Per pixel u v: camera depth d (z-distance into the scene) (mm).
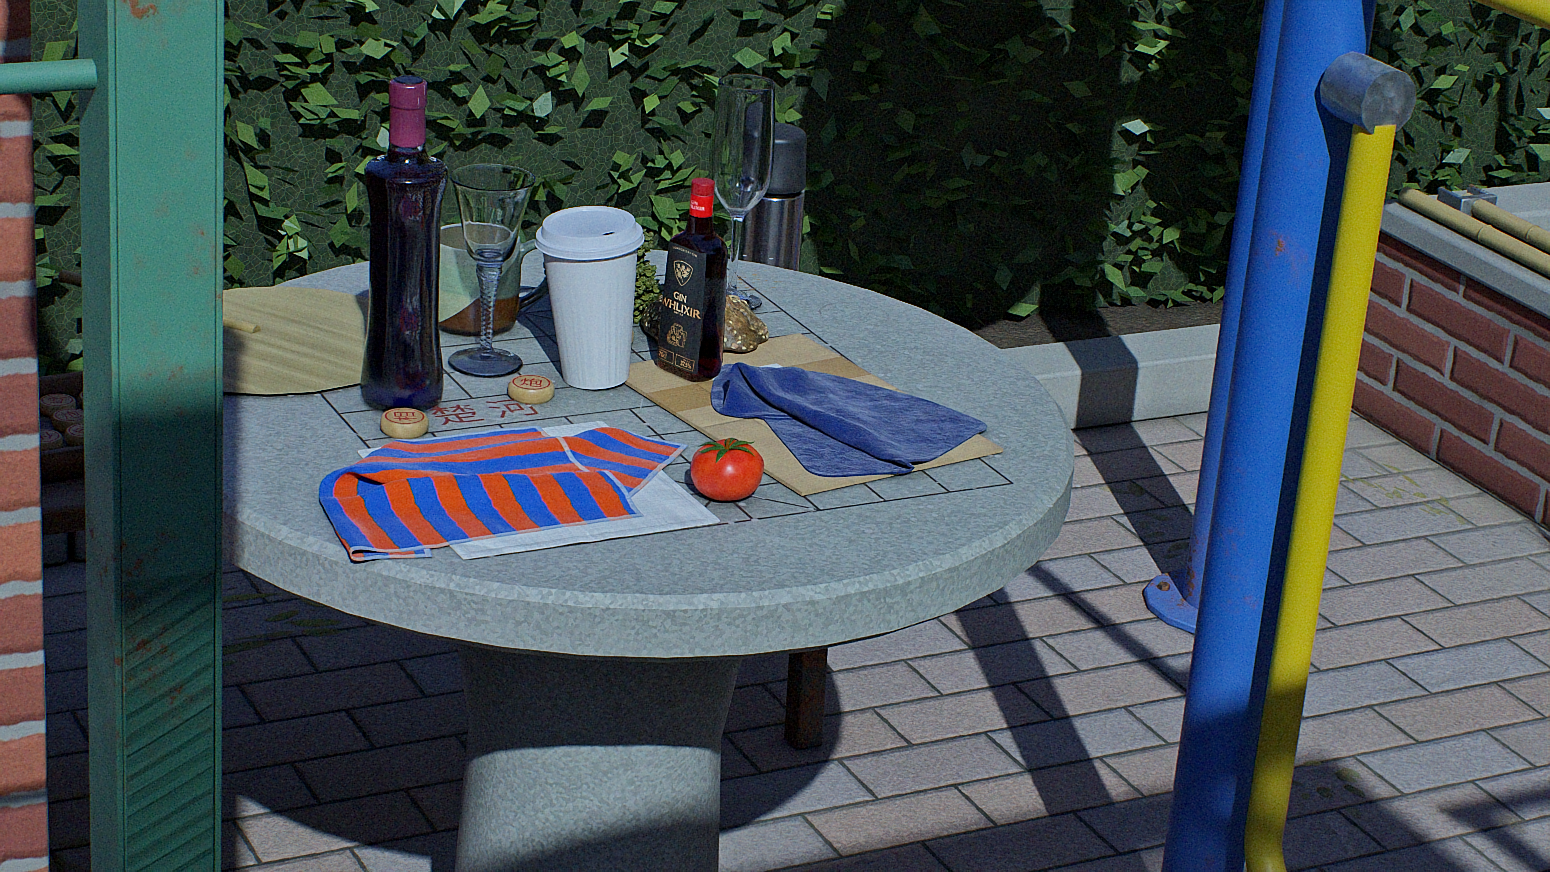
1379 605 4020
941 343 2771
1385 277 4557
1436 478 4447
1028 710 3665
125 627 1188
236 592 3805
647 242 2762
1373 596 4045
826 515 2392
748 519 2374
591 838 2628
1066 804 3456
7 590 2364
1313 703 3739
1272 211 2705
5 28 2194
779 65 4312
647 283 2755
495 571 2252
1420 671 3844
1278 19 3639
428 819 3320
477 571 2250
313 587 2289
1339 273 2661
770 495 2421
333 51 3969
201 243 1141
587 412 2554
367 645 3696
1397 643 3916
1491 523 4306
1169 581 4013
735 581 2267
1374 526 4265
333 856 3233
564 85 4166
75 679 3560
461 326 2690
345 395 2550
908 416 2581
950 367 2716
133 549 1177
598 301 2555
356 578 2264
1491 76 4921
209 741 1225
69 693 3527
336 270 2833
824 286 2892
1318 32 2630
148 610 1190
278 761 3415
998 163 4562
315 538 2283
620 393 2600
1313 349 2752
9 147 2229
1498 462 4372
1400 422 4564
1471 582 4111
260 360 2596
